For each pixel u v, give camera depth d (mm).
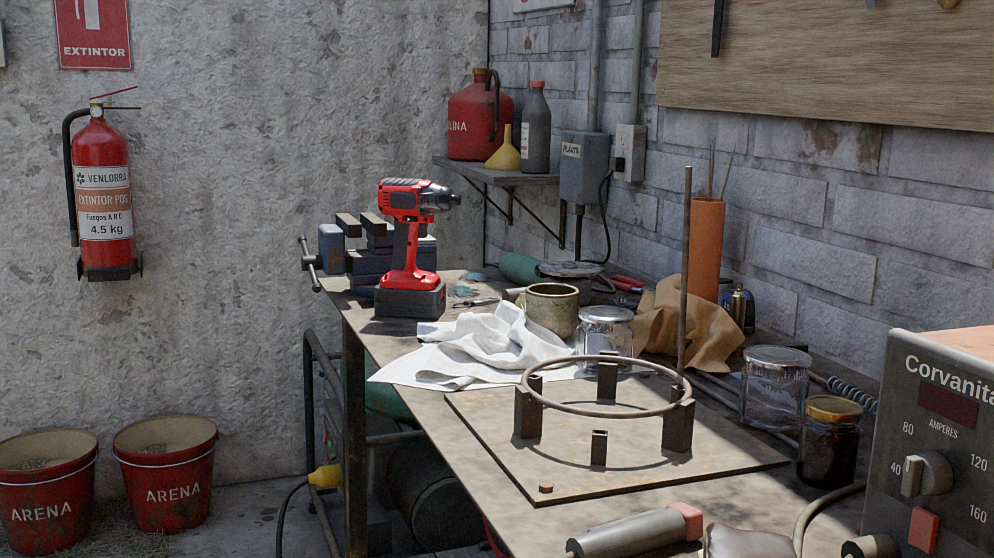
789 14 1326
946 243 1104
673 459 920
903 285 1175
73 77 2248
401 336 1347
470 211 2723
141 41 2285
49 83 2232
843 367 1251
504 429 987
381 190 1409
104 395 2458
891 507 671
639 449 942
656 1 1729
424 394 1106
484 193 2726
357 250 1620
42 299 2343
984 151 1045
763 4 1382
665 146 1730
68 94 2253
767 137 1423
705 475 888
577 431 986
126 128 2320
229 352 2556
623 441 962
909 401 647
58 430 2408
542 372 1192
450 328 1318
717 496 854
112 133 2187
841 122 1266
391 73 2536
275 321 2583
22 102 2220
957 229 1087
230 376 2573
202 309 2500
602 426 1002
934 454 620
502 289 1658
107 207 2196
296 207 2528
